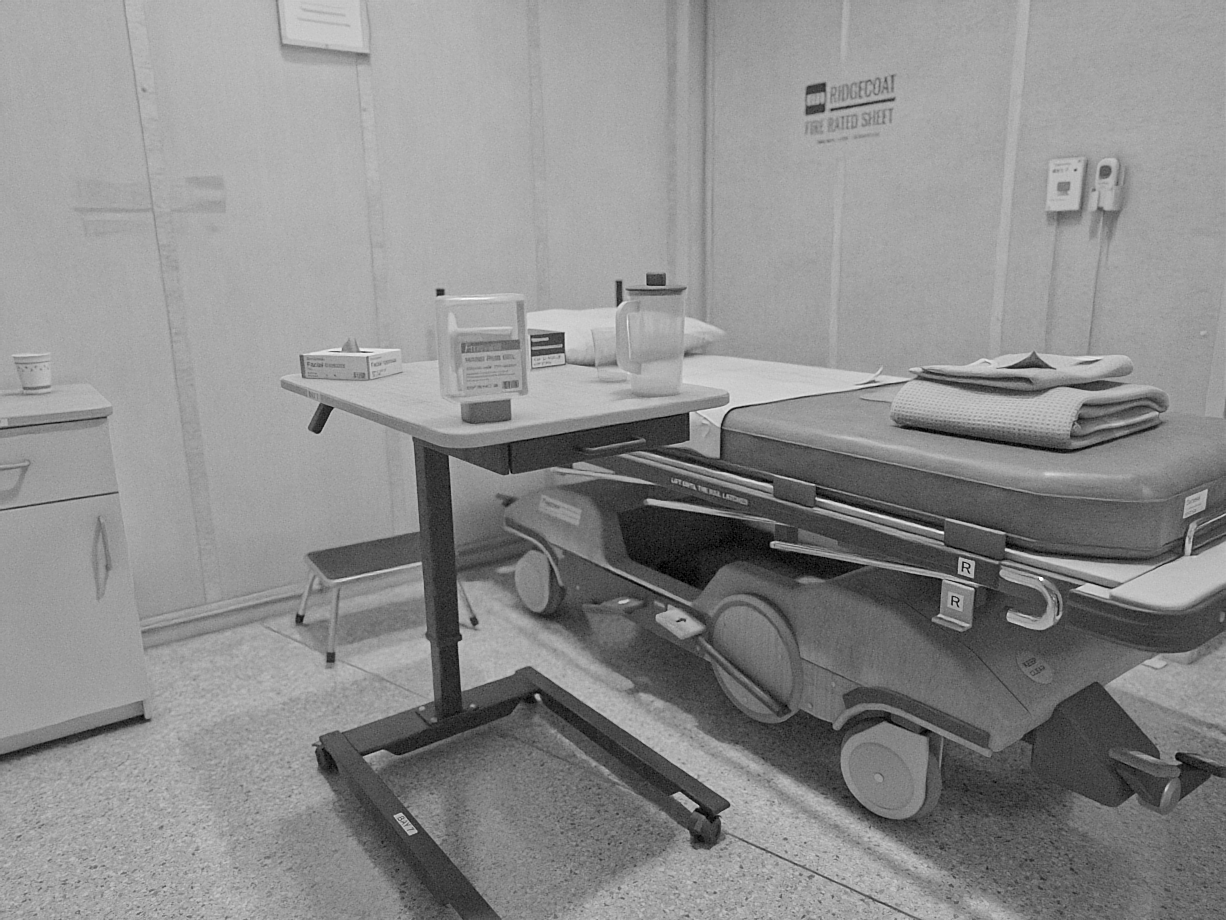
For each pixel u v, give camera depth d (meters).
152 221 2.339
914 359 2.791
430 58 2.699
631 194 3.223
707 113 3.343
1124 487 1.276
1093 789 1.503
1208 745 1.930
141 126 2.287
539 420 1.241
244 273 2.495
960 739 1.500
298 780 1.867
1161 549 1.295
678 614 2.014
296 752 1.971
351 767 1.772
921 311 2.745
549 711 2.120
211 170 2.400
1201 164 2.093
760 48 3.097
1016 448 1.450
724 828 1.684
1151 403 1.592
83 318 2.287
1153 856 1.590
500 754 1.945
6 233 2.163
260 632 2.599
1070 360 1.659
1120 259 2.265
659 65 3.196
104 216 2.274
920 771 1.607
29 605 1.909
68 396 2.063
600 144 3.109
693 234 3.422
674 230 3.366
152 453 2.436
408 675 2.315
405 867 1.597
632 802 1.767
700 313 3.515
